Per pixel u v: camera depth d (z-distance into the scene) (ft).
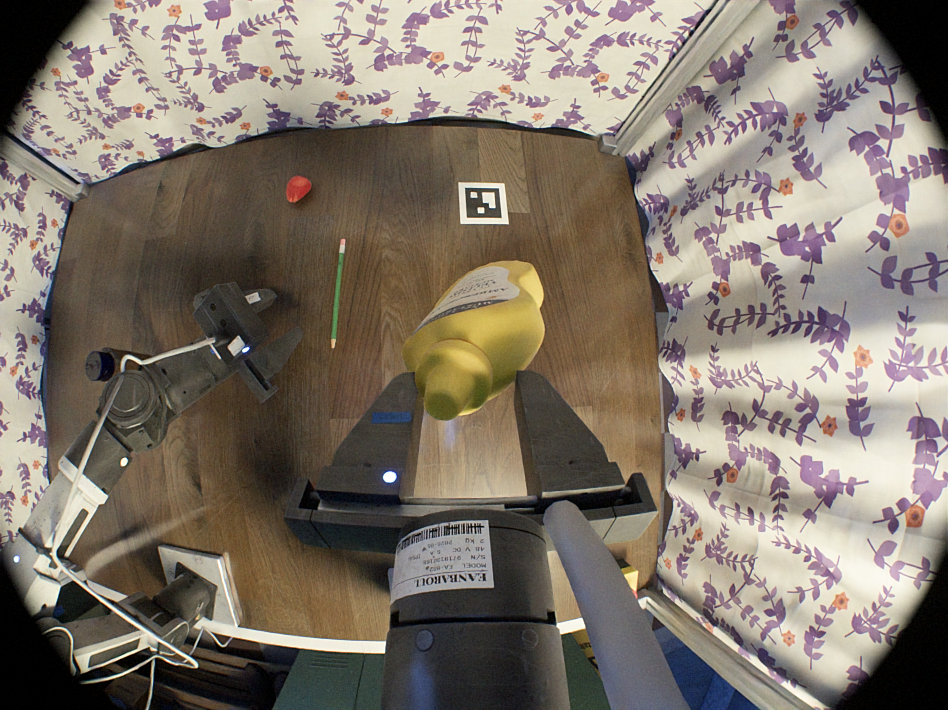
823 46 0.519
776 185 0.939
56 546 0.377
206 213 1.594
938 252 0.381
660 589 4.693
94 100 0.889
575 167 1.901
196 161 1.613
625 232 1.890
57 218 1.329
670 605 1.435
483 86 1.597
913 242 0.467
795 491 0.933
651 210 1.866
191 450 1.452
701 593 1.282
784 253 1.009
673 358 1.688
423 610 0.265
